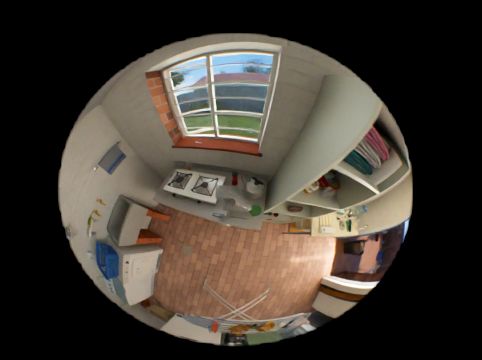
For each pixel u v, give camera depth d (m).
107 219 0.529
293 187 0.412
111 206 0.619
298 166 0.394
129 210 0.664
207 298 0.736
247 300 0.737
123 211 0.784
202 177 0.813
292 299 0.635
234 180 0.780
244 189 0.749
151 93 0.218
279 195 0.575
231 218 0.699
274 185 0.734
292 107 0.277
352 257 0.823
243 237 1.368
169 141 0.650
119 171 0.700
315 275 0.868
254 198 0.755
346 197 0.399
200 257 1.167
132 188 0.972
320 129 0.221
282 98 0.251
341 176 0.467
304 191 0.499
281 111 0.317
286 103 0.269
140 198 1.152
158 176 1.484
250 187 0.706
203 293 0.794
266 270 1.063
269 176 0.833
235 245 1.299
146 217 1.304
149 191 1.335
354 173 0.177
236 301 0.726
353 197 0.338
